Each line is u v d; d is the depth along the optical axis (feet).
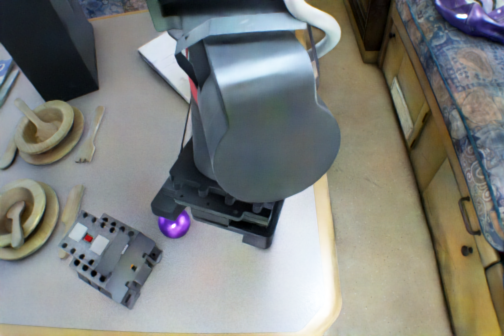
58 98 2.006
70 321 1.352
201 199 0.788
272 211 0.835
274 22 0.419
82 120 1.900
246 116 0.418
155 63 2.065
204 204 0.778
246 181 0.499
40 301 1.407
